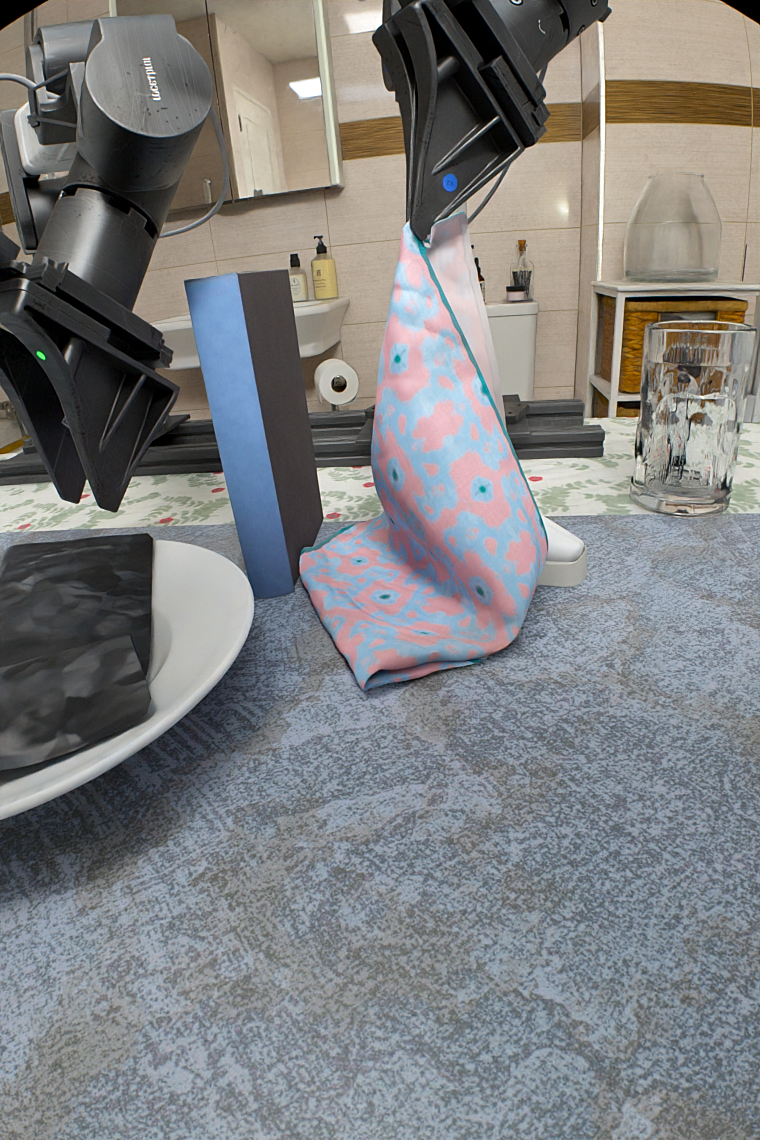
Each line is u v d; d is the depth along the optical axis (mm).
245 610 324
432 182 317
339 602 387
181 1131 152
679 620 361
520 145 311
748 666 316
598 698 306
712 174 1384
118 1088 163
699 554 432
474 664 341
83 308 286
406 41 279
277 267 1885
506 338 1770
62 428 328
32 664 276
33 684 267
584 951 193
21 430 2088
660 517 495
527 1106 153
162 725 246
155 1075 167
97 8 1489
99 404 299
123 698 266
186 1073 168
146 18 215
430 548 389
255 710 322
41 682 268
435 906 215
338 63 1559
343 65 1561
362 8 1471
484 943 200
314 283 1824
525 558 352
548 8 282
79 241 272
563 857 227
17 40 1536
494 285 1840
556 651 345
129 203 284
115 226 279
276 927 212
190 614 356
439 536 358
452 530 349
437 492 349
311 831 249
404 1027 177
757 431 694
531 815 247
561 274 1798
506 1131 148
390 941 204
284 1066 169
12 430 2158
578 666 331
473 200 1720
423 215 323
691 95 1293
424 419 345
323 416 801
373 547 488
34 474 755
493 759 276
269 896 223
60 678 269
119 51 213
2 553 555
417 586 420
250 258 1878
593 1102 152
